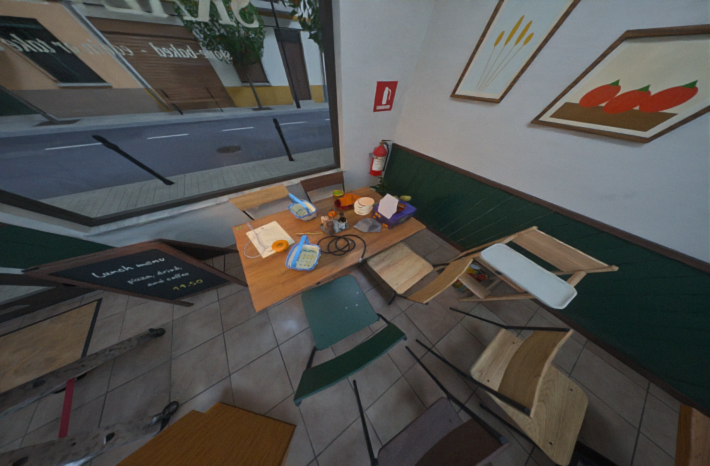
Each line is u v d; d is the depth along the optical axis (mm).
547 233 1005
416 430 613
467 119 1013
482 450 423
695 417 488
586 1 555
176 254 869
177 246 945
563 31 615
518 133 867
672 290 746
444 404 662
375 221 1043
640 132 604
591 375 1024
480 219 1312
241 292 1346
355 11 731
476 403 927
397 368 1027
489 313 1272
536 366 551
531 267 850
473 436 471
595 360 1078
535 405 468
